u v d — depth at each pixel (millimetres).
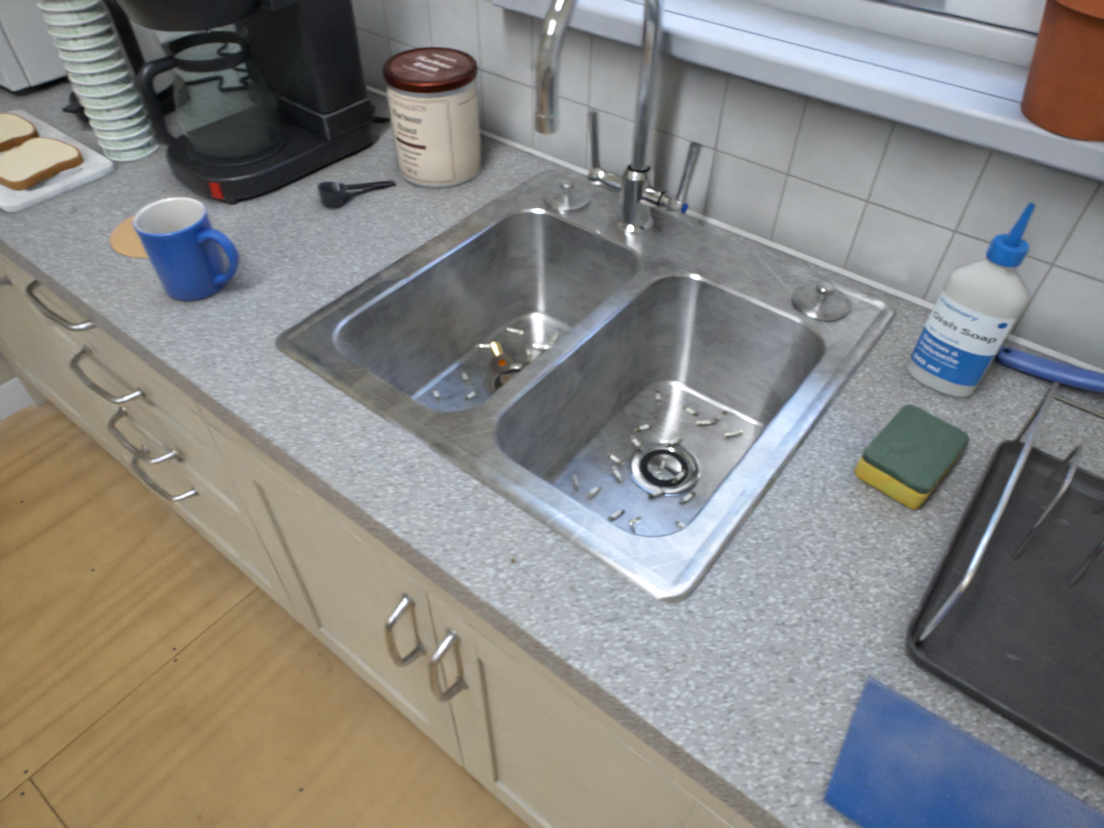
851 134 835
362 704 1473
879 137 818
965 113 716
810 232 935
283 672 1518
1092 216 734
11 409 2007
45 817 1331
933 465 681
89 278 926
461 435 744
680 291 950
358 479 708
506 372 1058
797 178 905
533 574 637
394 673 1203
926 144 792
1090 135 665
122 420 1387
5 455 1914
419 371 1015
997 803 509
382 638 1120
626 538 660
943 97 730
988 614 609
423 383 1032
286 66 1061
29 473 1873
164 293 905
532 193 1066
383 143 1173
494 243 1032
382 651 1168
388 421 759
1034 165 740
